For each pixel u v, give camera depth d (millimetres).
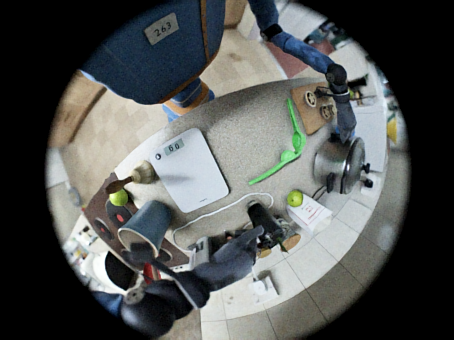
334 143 278
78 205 759
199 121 265
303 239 324
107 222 280
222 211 346
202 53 183
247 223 380
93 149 802
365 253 102
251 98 270
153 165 254
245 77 999
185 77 227
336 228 261
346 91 134
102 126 775
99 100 635
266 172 324
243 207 357
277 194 370
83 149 727
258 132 300
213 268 110
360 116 221
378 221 125
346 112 172
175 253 378
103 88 556
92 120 682
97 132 767
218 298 236
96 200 247
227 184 325
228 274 109
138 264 365
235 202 341
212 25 109
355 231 188
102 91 579
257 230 172
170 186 278
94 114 669
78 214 751
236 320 137
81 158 742
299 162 354
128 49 50
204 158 276
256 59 931
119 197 226
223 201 337
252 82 1029
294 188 381
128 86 122
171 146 252
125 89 122
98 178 922
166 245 358
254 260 141
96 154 838
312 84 264
